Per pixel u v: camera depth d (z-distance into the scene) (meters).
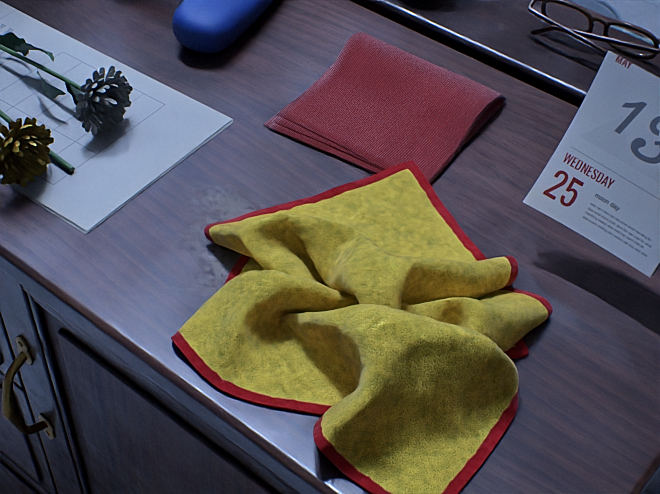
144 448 0.892
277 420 0.679
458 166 0.856
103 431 0.939
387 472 0.650
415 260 0.701
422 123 0.877
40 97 0.908
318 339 0.705
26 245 0.785
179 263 0.775
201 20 0.930
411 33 0.987
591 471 0.656
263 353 0.712
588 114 0.742
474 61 0.958
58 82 0.923
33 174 0.822
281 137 0.878
